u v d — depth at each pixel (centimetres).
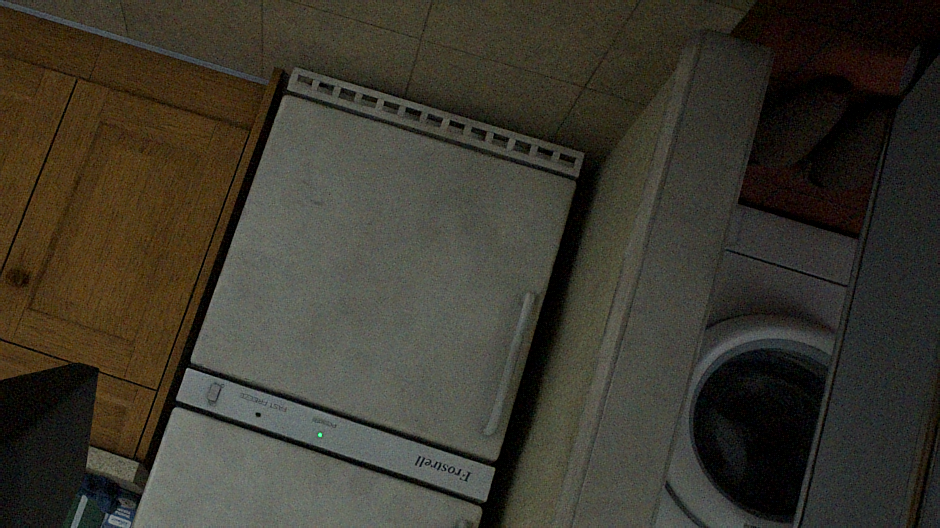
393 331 184.1
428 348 183.3
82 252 198.1
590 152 196.8
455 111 198.6
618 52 164.2
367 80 198.3
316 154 191.0
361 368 182.8
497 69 180.1
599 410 141.4
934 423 96.2
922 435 97.0
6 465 5.3
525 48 171.4
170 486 179.3
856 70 149.8
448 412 181.0
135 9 201.4
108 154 202.0
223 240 199.6
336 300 185.4
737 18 147.5
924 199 118.2
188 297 195.8
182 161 201.7
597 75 172.0
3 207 200.0
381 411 181.2
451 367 182.6
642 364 141.9
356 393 182.0
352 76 198.7
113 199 200.1
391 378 182.4
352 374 182.6
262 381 182.8
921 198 119.4
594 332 161.2
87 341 194.5
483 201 188.6
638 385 141.3
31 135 202.9
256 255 187.3
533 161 190.6
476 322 184.1
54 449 6.2
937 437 95.6
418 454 180.0
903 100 139.1
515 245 186.8
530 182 189.1
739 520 177.2
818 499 126.3
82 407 6.7
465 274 185.9
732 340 183.6
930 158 120.3
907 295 114.6
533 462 174.7
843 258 191.2
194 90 211.2
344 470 179.3
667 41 157.6
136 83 211.8
